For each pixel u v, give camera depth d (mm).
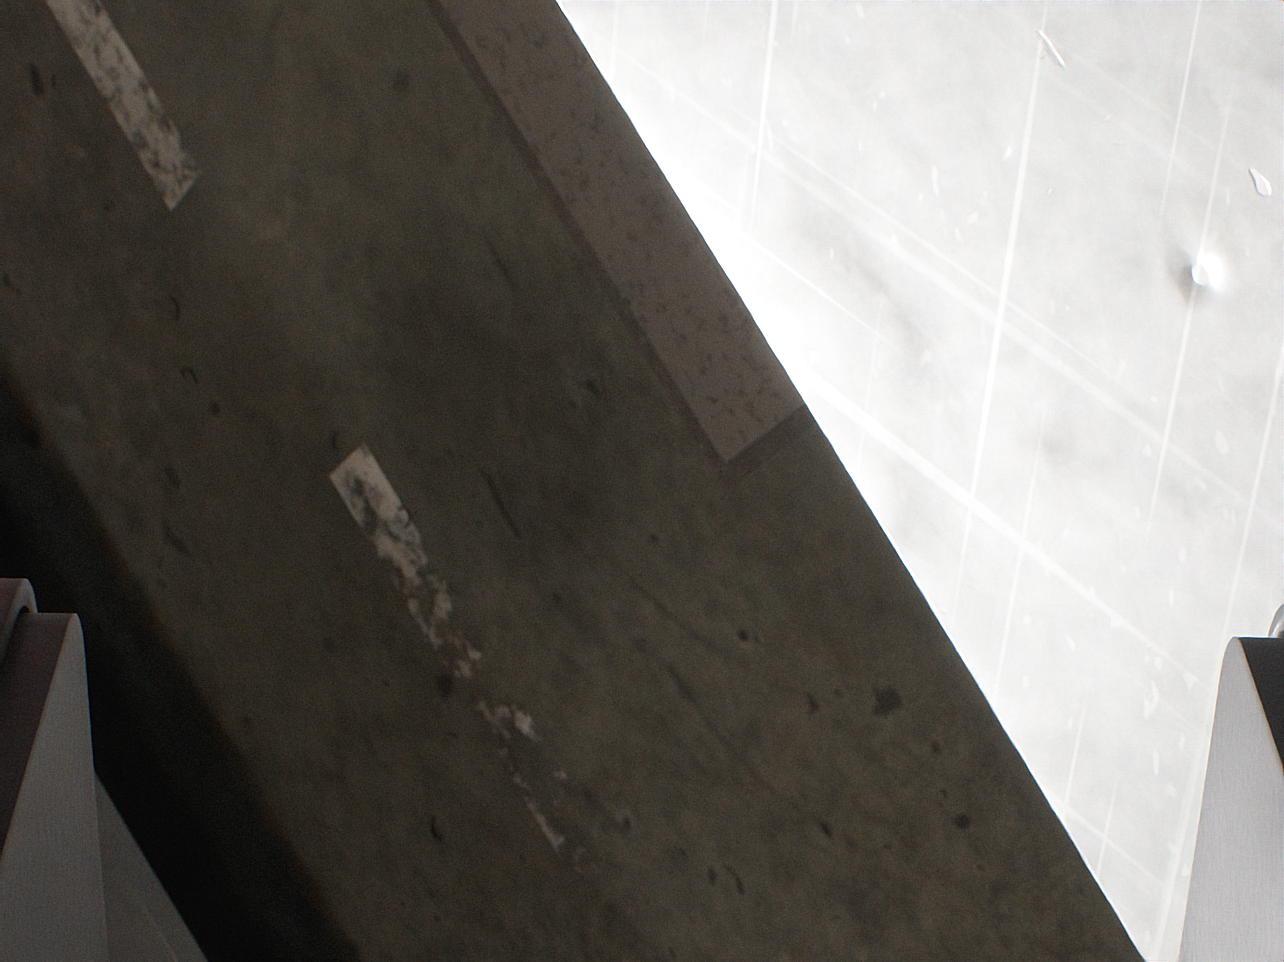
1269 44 318
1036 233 351
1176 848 378
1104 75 335
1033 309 356
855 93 360
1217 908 126
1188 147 331
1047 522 370
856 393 382
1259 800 118
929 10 347
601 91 1640
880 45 354
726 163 380
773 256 381
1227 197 331
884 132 360
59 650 117
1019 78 343
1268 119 323
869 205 367
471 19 1684
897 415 379
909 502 384
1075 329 354
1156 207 338
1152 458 354
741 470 1697
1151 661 368
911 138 358
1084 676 376
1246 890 121
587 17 385
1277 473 343
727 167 380
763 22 365
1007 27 341
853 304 375
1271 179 326
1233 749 123
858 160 365
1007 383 364
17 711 114
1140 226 341
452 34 1702
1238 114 325
